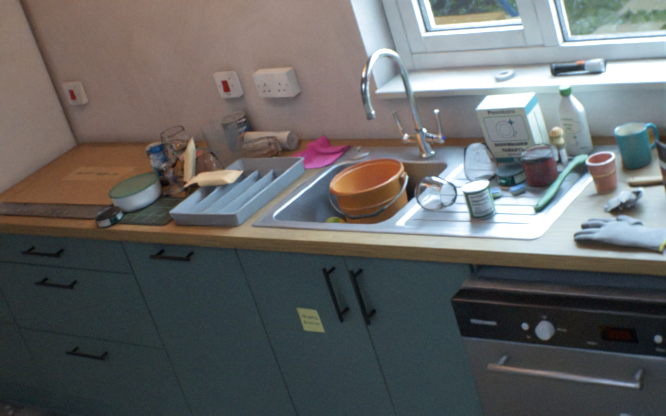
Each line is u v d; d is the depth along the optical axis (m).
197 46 4.104
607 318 2.720
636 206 2.915
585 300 2.787
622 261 2.721
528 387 2.978
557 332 2.828
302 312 3.526
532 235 2.935
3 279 4.442
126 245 3.876
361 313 3.382
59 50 4.549
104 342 4.245
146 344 4.094
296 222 3.424
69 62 4.549
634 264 2.705
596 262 2.765
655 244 2.695
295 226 3.397
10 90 4.495
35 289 4.342
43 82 4.609
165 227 3.689
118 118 4.543
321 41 3.772
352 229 3.268
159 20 4.150
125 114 4.507
